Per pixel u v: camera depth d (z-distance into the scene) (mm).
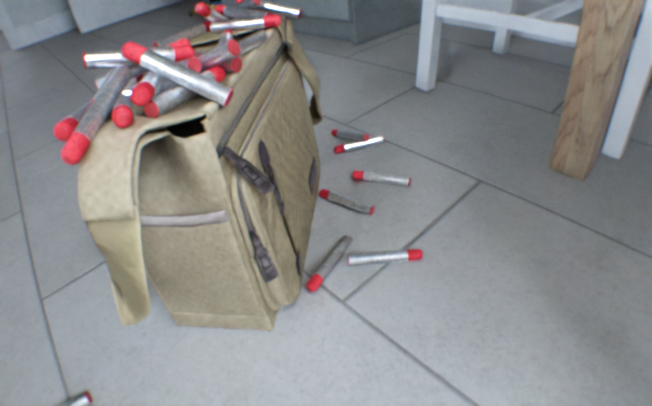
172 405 353
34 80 1544
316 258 491
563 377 324
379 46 1157
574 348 345
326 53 1156
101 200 236
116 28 2273
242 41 370
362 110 809
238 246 333
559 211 500
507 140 656
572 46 1019
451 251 471
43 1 2524
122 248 249
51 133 972
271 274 355
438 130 708
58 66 1677
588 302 382
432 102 805
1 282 519
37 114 1134
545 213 500
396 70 976
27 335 435
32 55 2125
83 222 616
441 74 926
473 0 1186
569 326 364
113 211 237
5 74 1811
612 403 297
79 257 545
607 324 357
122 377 381
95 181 236
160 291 388
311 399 346
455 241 484
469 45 1092
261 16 434
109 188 235
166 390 366
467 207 531
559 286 405
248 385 364
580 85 479
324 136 739
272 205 368
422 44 793
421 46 797
